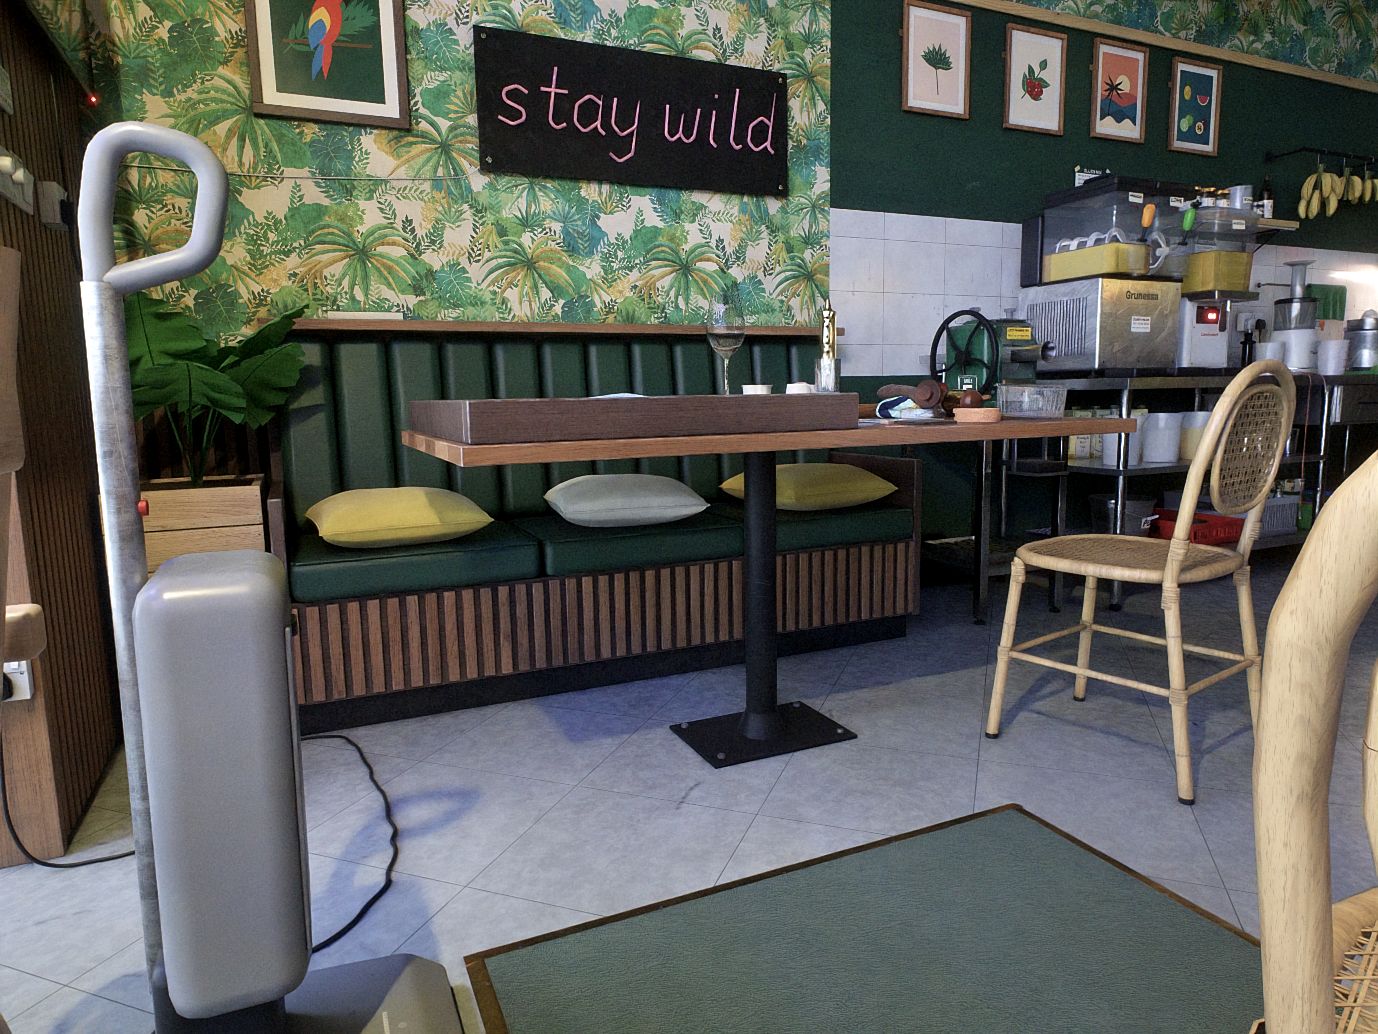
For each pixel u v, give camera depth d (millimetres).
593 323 2710
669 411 1494
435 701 2263
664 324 2810
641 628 2441
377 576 2098
